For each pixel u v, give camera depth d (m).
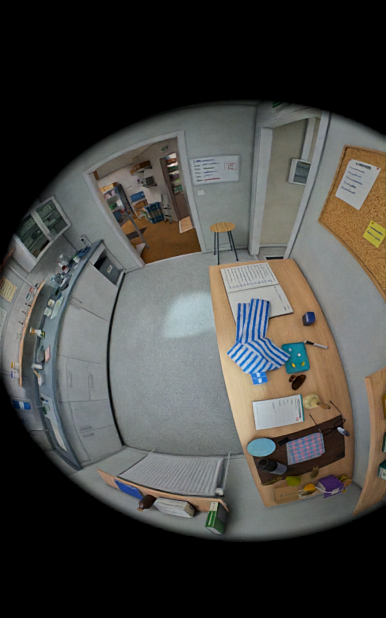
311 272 0.729
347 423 0.456
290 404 0.509
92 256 1.054
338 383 0.552
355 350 0.502
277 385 0.555
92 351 1.048
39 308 0.498
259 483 0.315
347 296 0.507
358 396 0.464
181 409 1.184
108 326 1.421
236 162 0.746
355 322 0.488
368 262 0.342
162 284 1.832
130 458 0.603
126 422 1.012
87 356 0.950
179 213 2.591
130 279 1.891
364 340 0.447
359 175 0.161
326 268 0.593
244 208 1.435
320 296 0.705
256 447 0.423
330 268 0.565
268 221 1.694
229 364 0.590
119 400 1.128
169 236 2.402
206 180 0.933
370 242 0.299
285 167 0.827
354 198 0.253
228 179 0.970
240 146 0.527
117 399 1.129
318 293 0.717
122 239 1.324
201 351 1.463
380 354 0.367
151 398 1.202
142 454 0.767
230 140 0.430
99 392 0.938
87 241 1.006
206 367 1.394
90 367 0.948
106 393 1.039
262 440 0.440
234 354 0.563
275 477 0.334
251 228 1.684
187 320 1.608
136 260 1.798
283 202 1.374
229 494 0.353
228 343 0.629
